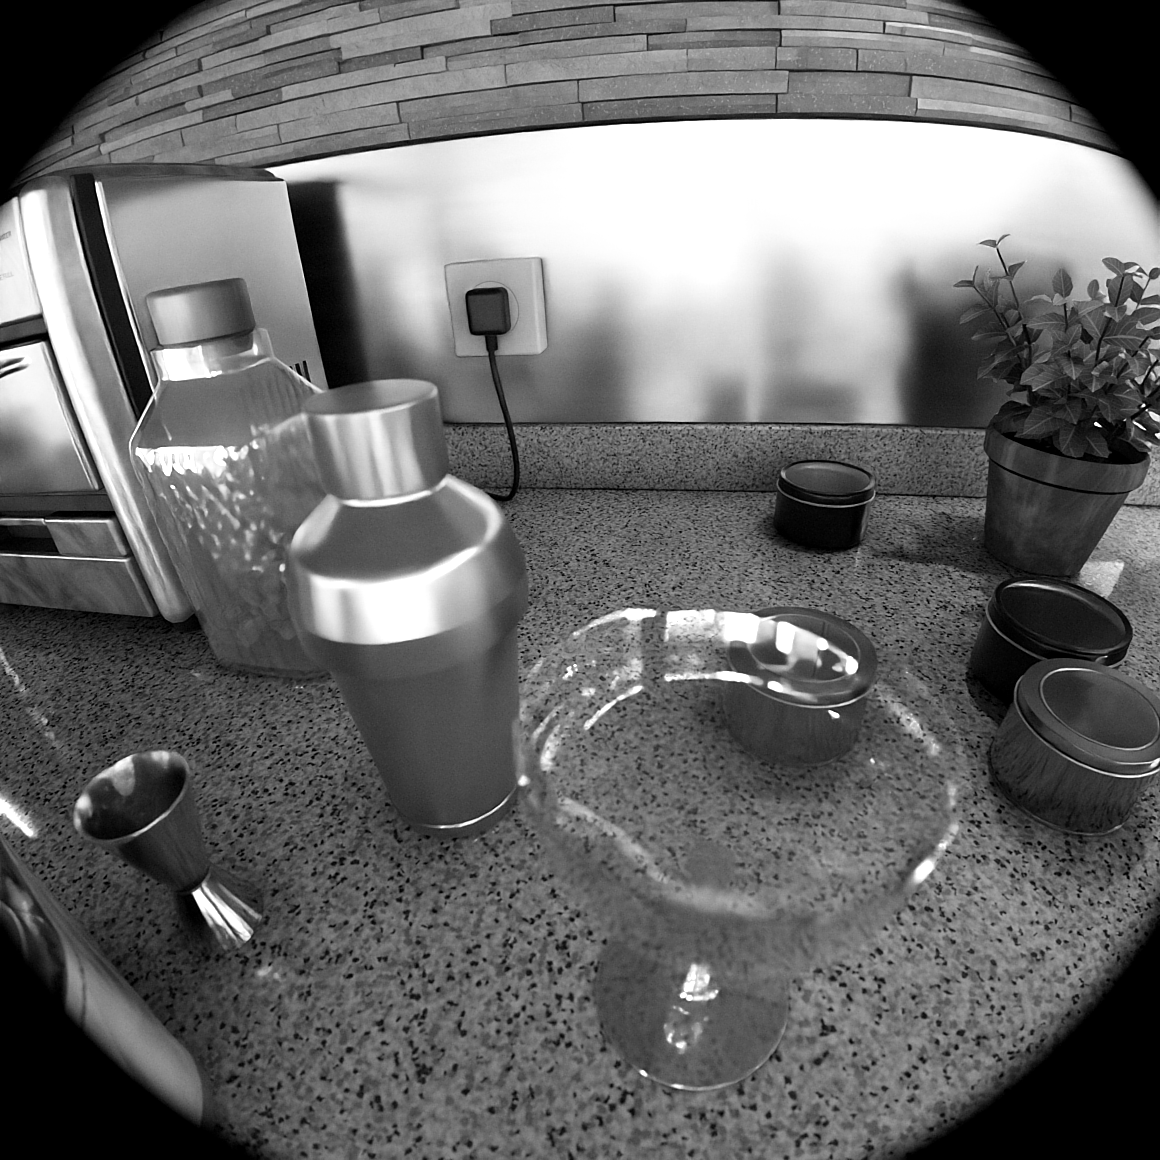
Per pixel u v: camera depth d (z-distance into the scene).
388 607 0.195
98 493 0.371
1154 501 0.541
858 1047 0.189
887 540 0.510
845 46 0.401
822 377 0.554
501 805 0.278
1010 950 0.211
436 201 0.525
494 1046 0.199
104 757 0.327
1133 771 0.226
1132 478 0.377
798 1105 0.175
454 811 0.264
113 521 0.373
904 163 0.451
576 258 0.534
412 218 0.535
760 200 0.486
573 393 0.600
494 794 0.272
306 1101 0.180
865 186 0.466
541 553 0.520
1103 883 0.227
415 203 0.528
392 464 0.193
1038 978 0.198
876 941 0.223
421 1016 0.209
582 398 0.601
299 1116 0.175
